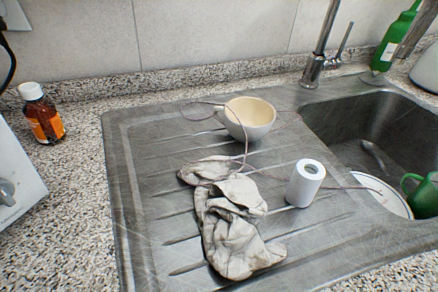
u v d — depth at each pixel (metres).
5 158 0.350
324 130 0.774
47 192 0.429
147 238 0.405
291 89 0.725
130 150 0.536
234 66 0.720
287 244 0.411
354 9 0.753
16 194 0.381
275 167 0.525
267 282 0.364
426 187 0.623
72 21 0.542
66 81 0.605
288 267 0.381
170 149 0.545
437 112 0.679
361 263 0.388
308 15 0.716
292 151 0.560
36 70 0.580
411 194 0.670
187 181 0.459
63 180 0.470
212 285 0.363
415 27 0.459
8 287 0.350
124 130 0.574
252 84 0.738
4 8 0.495
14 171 0.366
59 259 0.373
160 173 0.495
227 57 0.716
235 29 0.671
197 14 0.616
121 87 0.651
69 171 0.485
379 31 0.839
